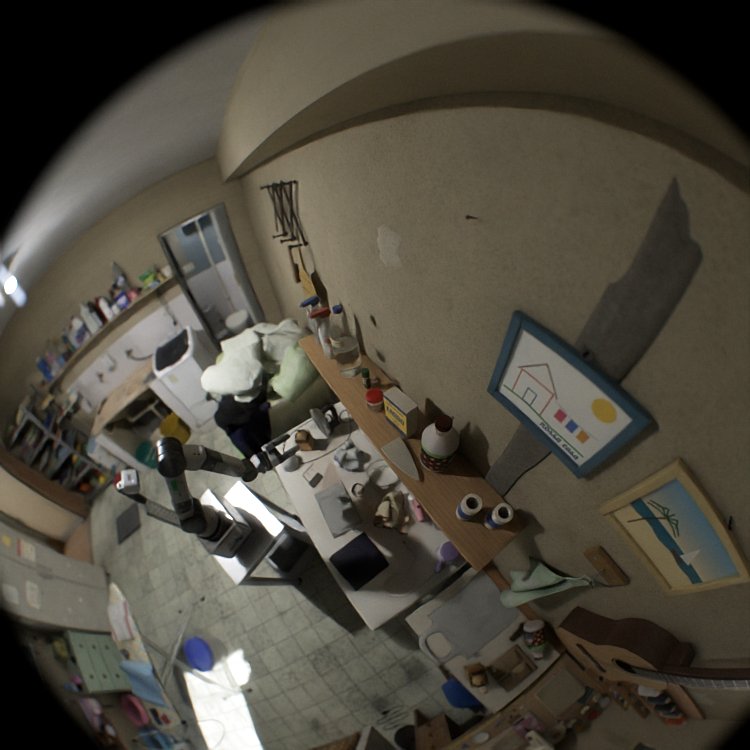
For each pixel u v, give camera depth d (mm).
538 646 806
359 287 750
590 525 445
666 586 274
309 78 117
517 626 942
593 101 70
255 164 787
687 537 229
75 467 1387
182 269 2162
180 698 851
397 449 780
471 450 733
